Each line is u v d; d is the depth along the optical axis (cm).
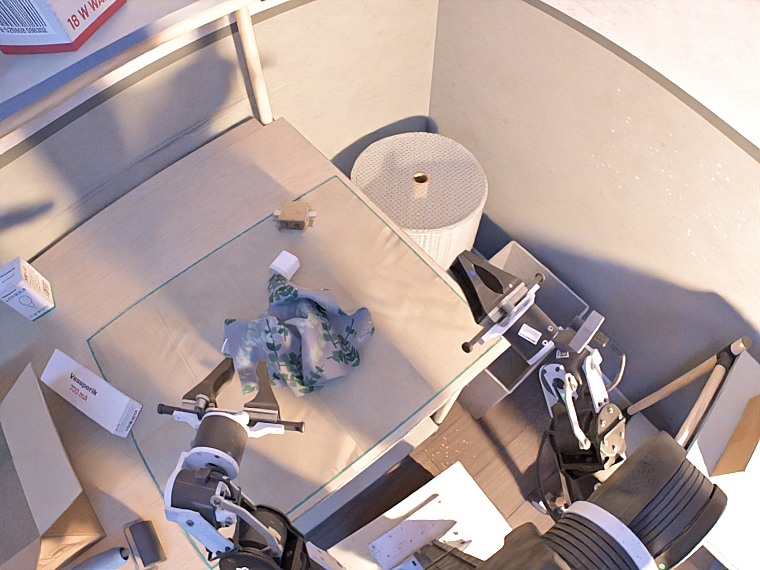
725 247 81.9
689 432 74.4
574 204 117.0
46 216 77.3
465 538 88.9
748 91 60.2
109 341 71.1
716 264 86.4
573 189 114.0
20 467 46.2
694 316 100.1
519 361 159.7
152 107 79.6
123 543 54.9
